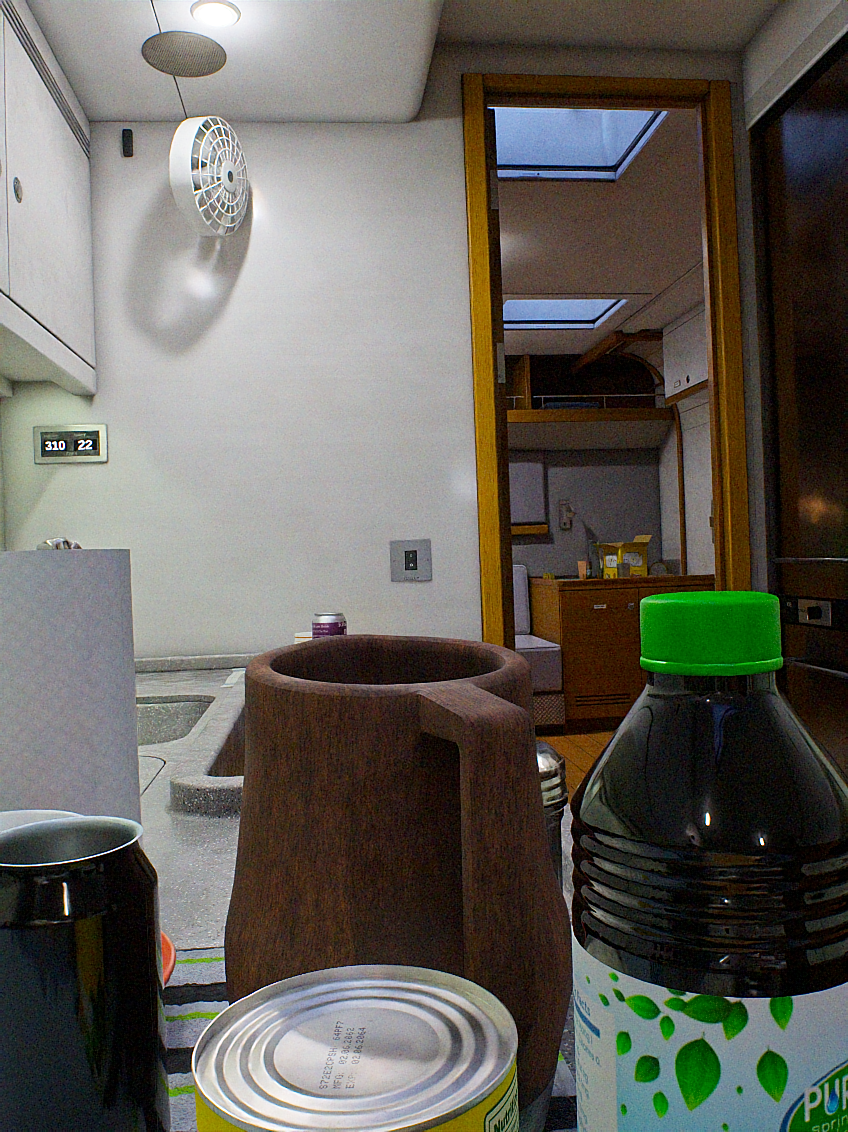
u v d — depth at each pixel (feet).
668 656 0.624
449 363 6.360
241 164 5.994
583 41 6.397
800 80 5.836
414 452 6.335
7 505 6.046
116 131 6.118
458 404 6.367
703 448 15.899
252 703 1.051
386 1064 0.667
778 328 6.256
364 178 6.296
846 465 5.508
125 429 6.128
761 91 6.326
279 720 1.005
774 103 6.181
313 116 6.168
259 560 6.223
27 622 1.862
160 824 2.498
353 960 0.941
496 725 0.847
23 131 4.645
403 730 0.956
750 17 6.143
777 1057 0.549
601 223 10.072
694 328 13.785
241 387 6.209
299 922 0.972
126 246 6.126
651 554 18.012
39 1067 0.942
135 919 1.004
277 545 6.236
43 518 6.071
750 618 0.607
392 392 6.318
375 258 6.305
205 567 6.185
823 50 5.530
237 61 5.434
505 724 0.850
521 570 17.422
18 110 4.569
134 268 6.132
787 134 6.010
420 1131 0.582
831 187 5.528
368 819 0.956
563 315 14.904
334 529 6.277
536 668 15.153
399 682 1.280
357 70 5.595
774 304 6.296
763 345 6.479
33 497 6.064
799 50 5.804
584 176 8.828
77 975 0.953
